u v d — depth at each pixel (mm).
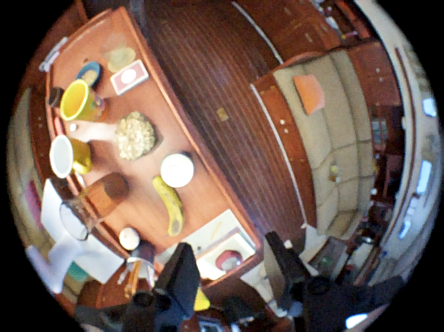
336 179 1023
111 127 268
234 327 1012
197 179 360
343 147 1040
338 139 1016
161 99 306
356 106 765
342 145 1028
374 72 519
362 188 1037
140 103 289
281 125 1181
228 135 1160
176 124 328
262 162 1303
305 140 986
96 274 280
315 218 1448
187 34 913
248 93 1183
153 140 291
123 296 482
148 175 316
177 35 884
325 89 878
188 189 355
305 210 1587
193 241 371
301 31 781
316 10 460
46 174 395
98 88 233
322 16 473
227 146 1167
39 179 297
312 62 816
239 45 1098
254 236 412
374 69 499
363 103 706
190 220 364
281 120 1141
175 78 955
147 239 324
